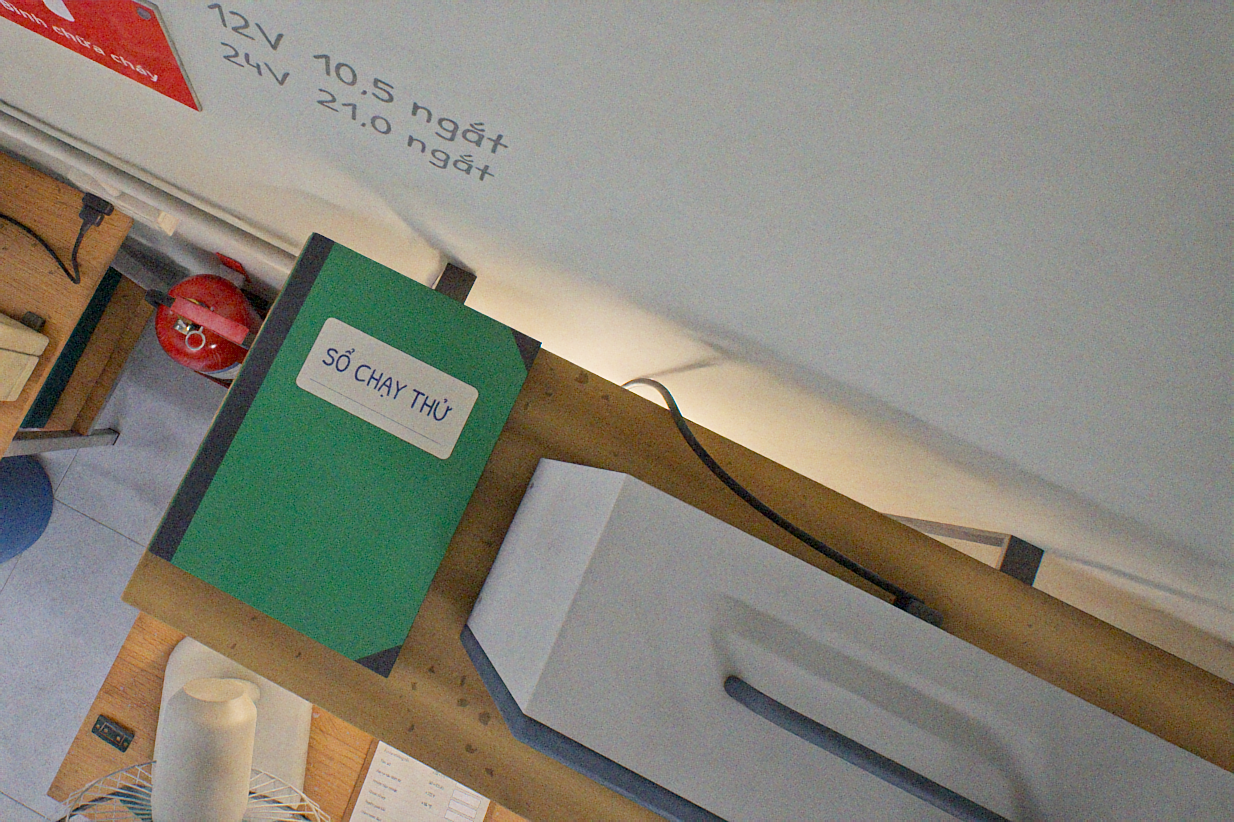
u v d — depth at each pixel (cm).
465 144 33.6
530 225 39.2
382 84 32.0
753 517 49.0
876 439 45.2
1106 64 15.4
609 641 33.2
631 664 33.0
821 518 49.0
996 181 20.0
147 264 178.4
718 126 23.5
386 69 30.5
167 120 53.8
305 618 46.7
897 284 27.3
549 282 46.8
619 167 29.0
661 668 33.0
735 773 32.3
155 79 45.1
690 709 32.7
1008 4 15.2
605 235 35.7
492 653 40.0
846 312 31.4
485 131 31.5
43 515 163.2
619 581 33.6
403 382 49.0
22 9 44.7
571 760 32.3
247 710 64.8
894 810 32.1
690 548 33.8
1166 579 44.2
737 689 31.9
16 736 161.9
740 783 32.3
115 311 151.3
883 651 33.1
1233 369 22.8
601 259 38.9
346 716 47.1
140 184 74.6
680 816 32.0
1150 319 22.4
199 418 172.6
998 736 32.5
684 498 49.2
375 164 41.7
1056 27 15.2
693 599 33.5
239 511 47.7
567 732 32.6
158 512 169.3
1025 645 47.8
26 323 103.5
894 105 19.2
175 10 35.0
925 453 43.4
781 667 33.0
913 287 27.0
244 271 110.5
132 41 40.8
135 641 91.3
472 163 35.2
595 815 46.2
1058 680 47.4
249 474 48.1
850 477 56.7
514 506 49.1
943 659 33.0
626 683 32.9
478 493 49.3
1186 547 38.0
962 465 42.3
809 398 44.0
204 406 173.1
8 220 107.4
